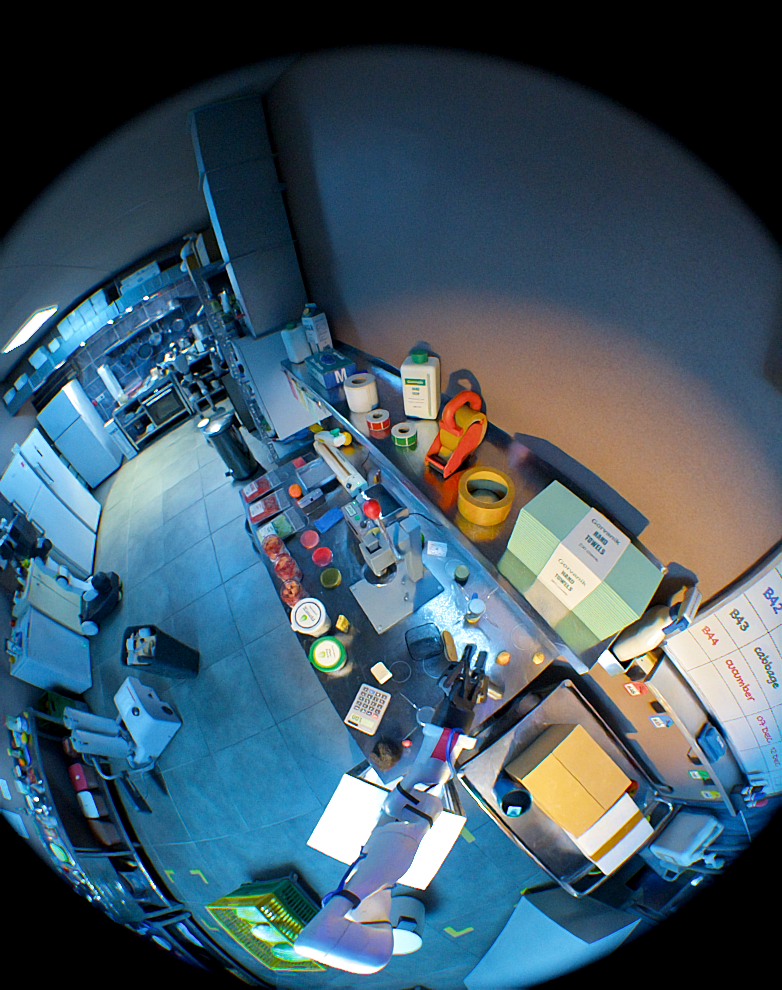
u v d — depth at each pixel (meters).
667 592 0.393
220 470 3.039
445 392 0.734
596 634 0.374
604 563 0.332
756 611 0.191
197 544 2.442
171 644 1.533
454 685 0.490
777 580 0.149
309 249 0.817
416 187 0.338
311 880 0.831
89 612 1.907
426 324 0.628
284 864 0.901
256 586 2.118
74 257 0.603
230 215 0.605
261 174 0.510
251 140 0.337
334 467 1.398
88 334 1.974
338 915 0.122
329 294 0.928
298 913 0.511
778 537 0.149
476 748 0.974
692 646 0.338
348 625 0.993
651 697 0.495
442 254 0.440
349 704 0.838
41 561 1.350
